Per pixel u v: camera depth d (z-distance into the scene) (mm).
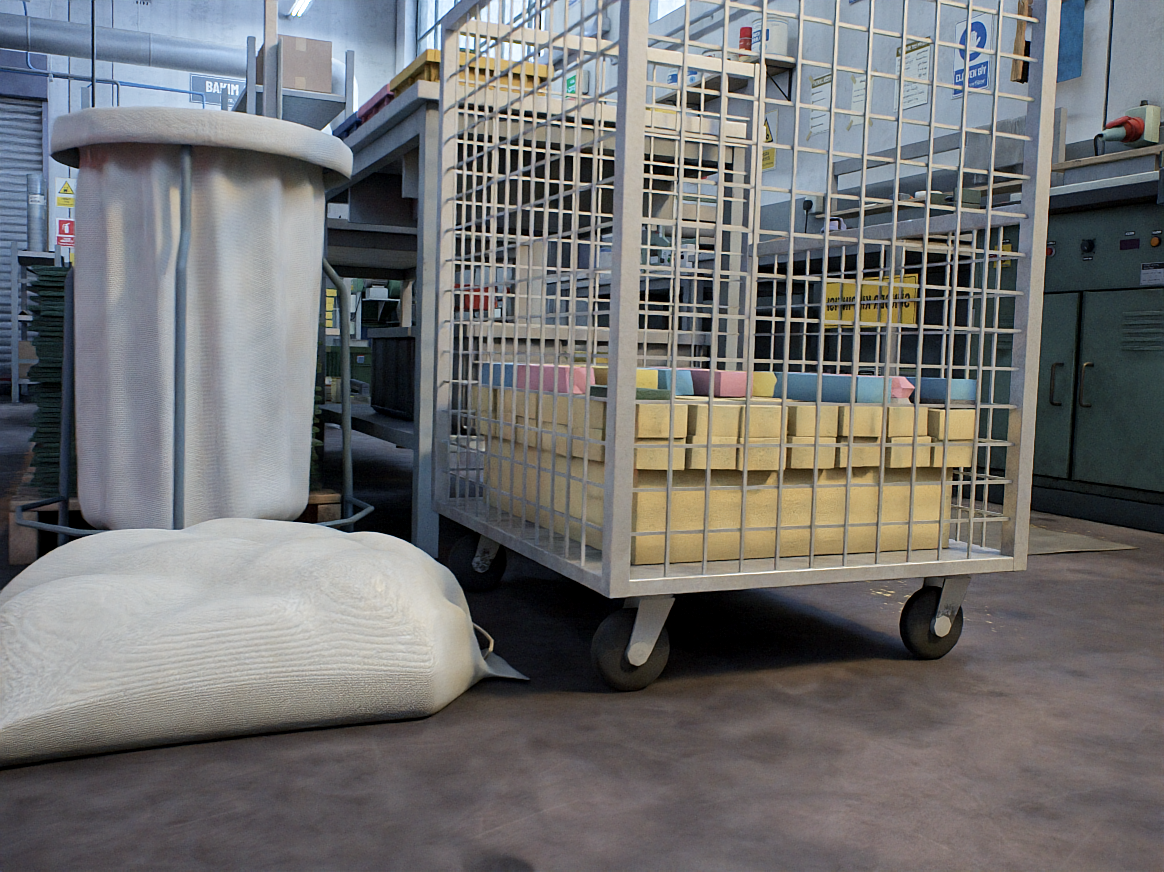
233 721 1108
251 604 1118
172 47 10165
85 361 1601
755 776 1067
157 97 11563
